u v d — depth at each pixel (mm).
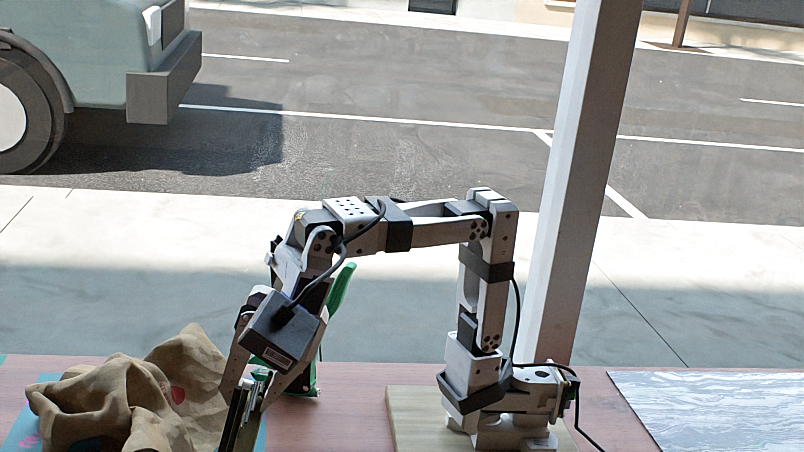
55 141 4510
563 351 989
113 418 667
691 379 953
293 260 600
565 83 922
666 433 837
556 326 973
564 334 979
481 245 676
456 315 733
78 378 694
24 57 4315
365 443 772
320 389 854
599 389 914
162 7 4798
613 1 831
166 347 788
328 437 775
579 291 959
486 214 659
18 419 745
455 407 732
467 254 698
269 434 769
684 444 821
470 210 655
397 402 820
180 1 5506
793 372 1001
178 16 5443
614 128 886
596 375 944
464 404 717
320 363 905
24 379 810
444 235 634
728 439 838
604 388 917
